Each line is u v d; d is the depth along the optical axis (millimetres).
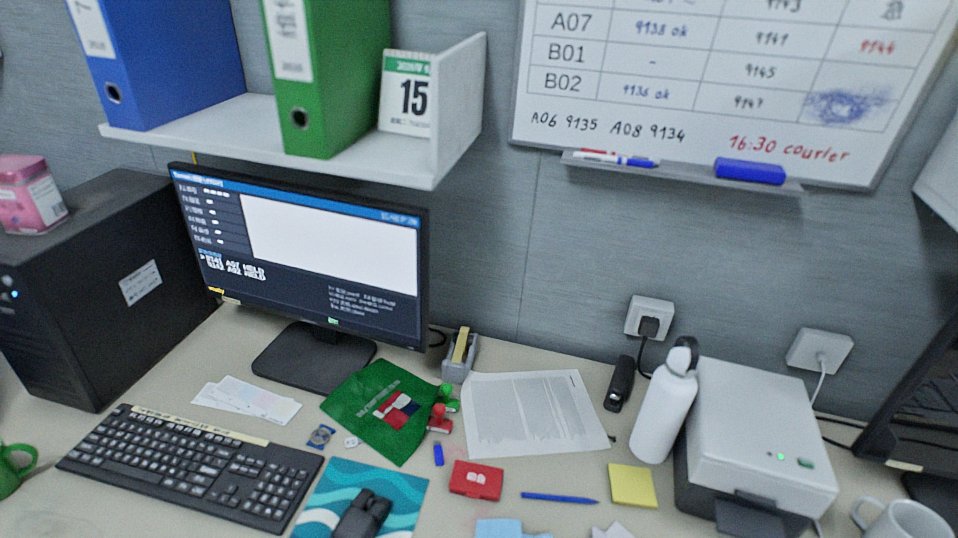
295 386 1056
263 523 803
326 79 720
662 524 841
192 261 1152
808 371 1044
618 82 842
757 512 789
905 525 810
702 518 852
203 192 962
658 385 851
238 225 979
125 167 1109
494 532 807
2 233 858
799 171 835
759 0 729
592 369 1141
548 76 869
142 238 1005
